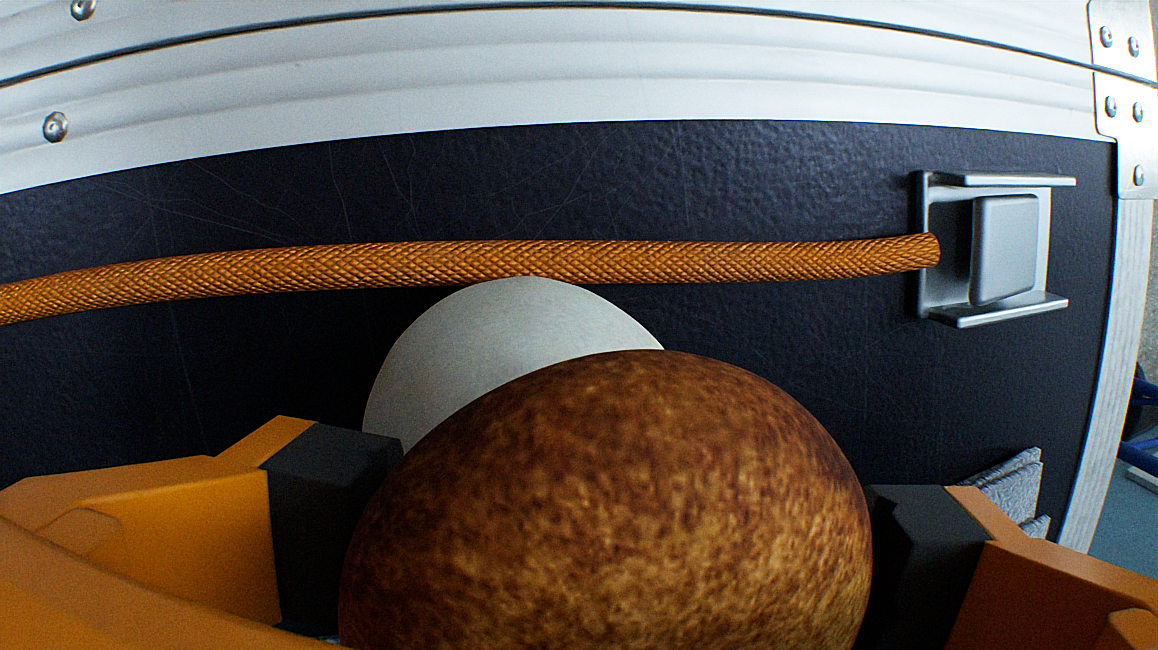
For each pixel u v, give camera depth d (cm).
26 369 10.8
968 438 16.3
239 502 5.6
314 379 12.3
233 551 5.6
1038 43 14.1
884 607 5.9
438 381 8.3
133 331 11.3
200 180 11.0
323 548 6.0
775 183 13.4
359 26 11.0
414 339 9.8
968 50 13.6
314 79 11.0
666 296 13.4
